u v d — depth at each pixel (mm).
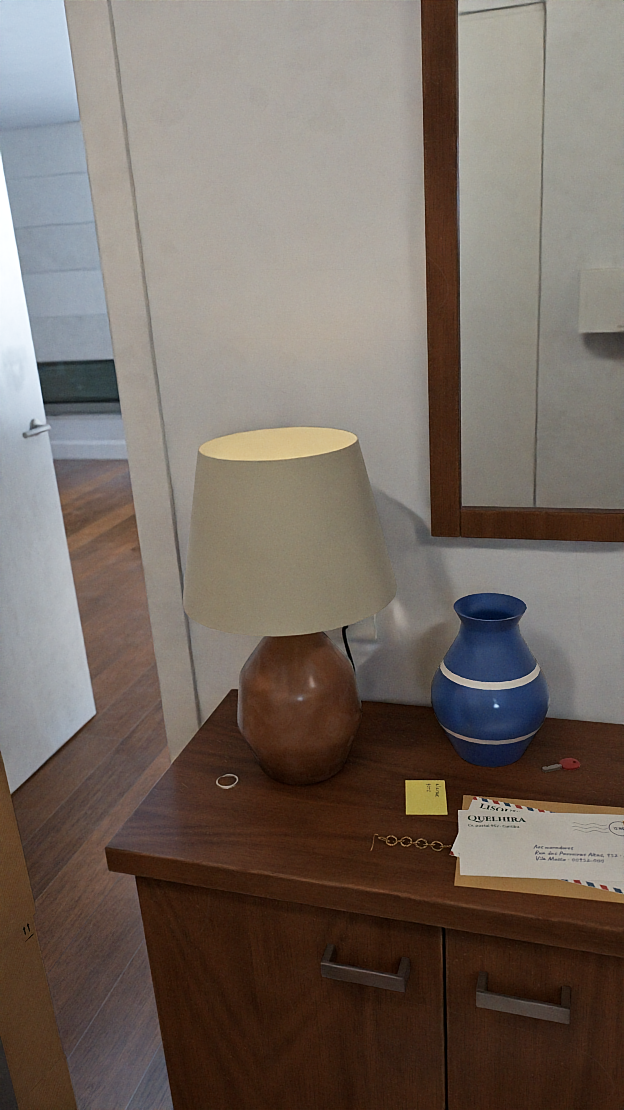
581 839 949
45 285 6771
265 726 1041
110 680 3217
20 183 6542
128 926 1994
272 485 908
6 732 2495
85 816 2413
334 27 1005
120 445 7078
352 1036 1007
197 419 1230
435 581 1206
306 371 1158
